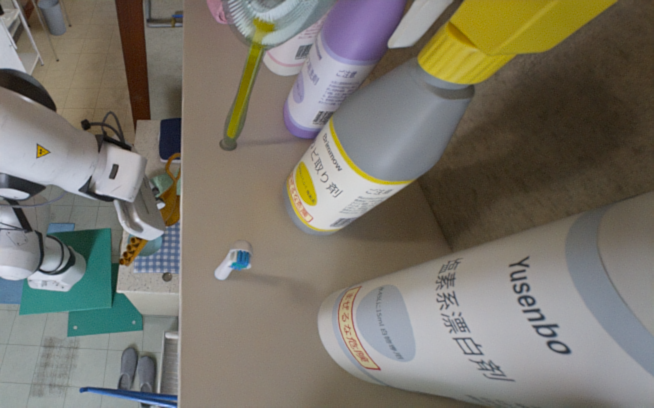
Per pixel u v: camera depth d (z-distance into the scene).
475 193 0.233
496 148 0.219
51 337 1.495
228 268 0.212
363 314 0.169
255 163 0.304
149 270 0.827
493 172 0.221
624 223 0.077
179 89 1.539
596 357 0.078
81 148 0.305
